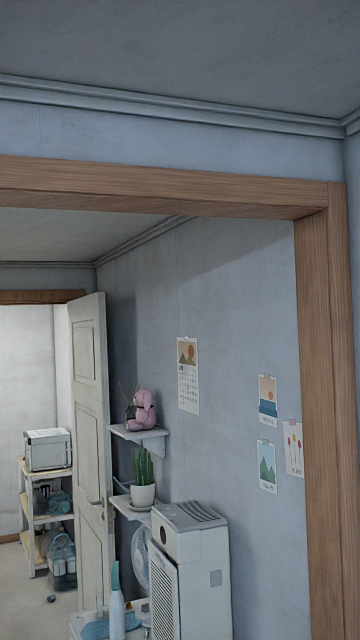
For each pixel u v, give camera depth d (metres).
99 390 2.696
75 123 1.026
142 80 0.997
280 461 1.557
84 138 1.032
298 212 1.257
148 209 1.163
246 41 0.876
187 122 1.115
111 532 2.654
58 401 4.986
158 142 1.090
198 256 2.031
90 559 3.032
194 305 2.080
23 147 0.988
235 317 1.778
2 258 3.161
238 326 1.762
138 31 0.834
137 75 0.977
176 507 1.899
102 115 1.047
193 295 2.086
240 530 1.795
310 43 0.891
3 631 3.400
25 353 4.979
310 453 1.321
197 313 2.057
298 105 1.140
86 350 2.950
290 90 1.065
